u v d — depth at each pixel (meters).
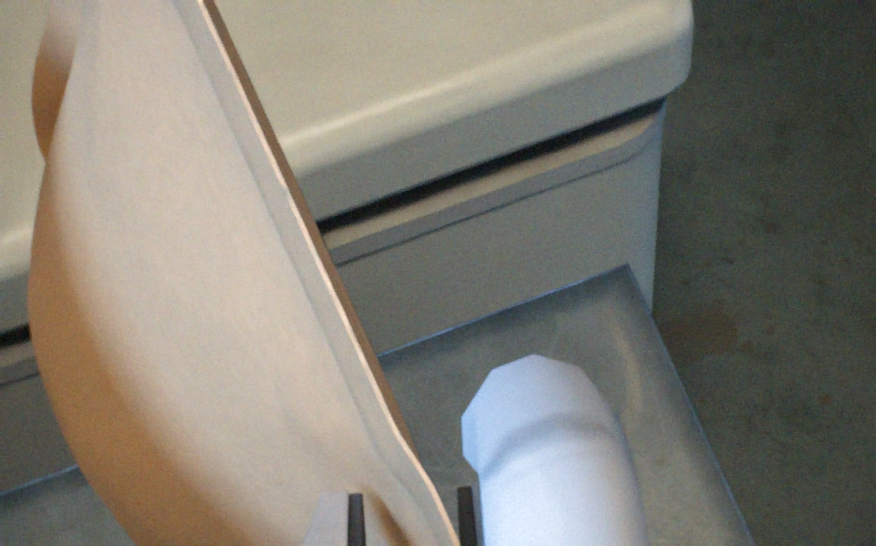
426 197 0.787
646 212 0.867
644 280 0.930
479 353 0.678
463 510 0.271
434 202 0.786
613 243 0.870
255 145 0.246
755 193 1.657
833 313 1.607
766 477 1.553
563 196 0.815
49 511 0.665
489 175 0.790
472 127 0.740
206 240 0.296
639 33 0.732
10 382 0.784
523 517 0.061
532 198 0.806
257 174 0.251
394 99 0.724
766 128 1.682
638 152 0.808
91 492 0.667
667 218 1.653
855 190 1.652
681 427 0.662
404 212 0.785
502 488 0.063
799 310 1.610
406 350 0.681
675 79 0.765
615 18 0.732
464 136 0.744
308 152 0.721
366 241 0.786
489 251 0.834
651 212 0.875
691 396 1.585
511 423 0.066
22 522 0.664
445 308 0.867
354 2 0.741
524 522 0.061
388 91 0.724
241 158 0.280
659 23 0.733
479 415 0.072
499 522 0.062
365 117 0.723
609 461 0.063
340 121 0.722
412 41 0.733
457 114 0.730
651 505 0.652
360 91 0.725
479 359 0.678
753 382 1.587
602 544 0.061
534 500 0.062
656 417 0.664
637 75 0.750
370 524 0.291
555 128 0.763
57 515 0.664
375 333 0.864
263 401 0.297
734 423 1.573
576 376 0.072
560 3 0.735
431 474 0.661
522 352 0.678
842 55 1.706
